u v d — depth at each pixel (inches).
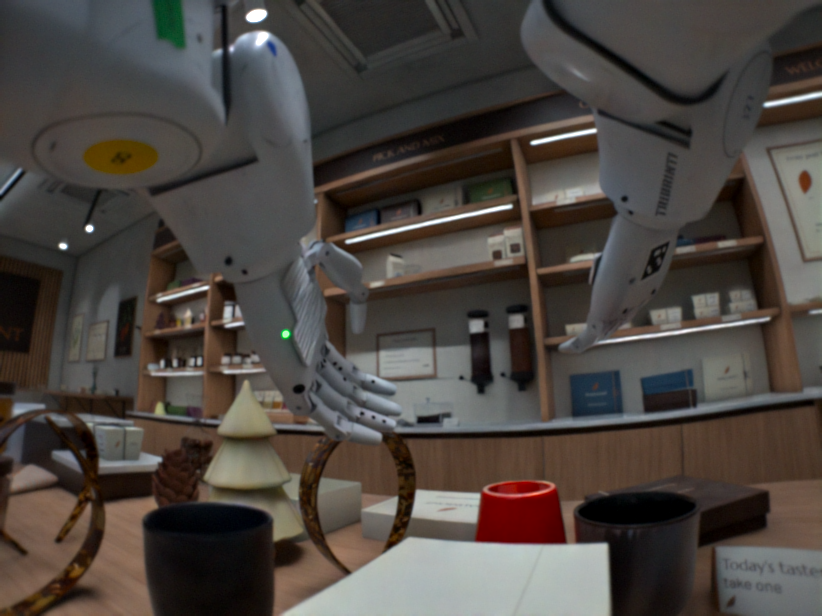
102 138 4.35
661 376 58.70
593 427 59.34
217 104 5.12
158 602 6.50
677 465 50.92
